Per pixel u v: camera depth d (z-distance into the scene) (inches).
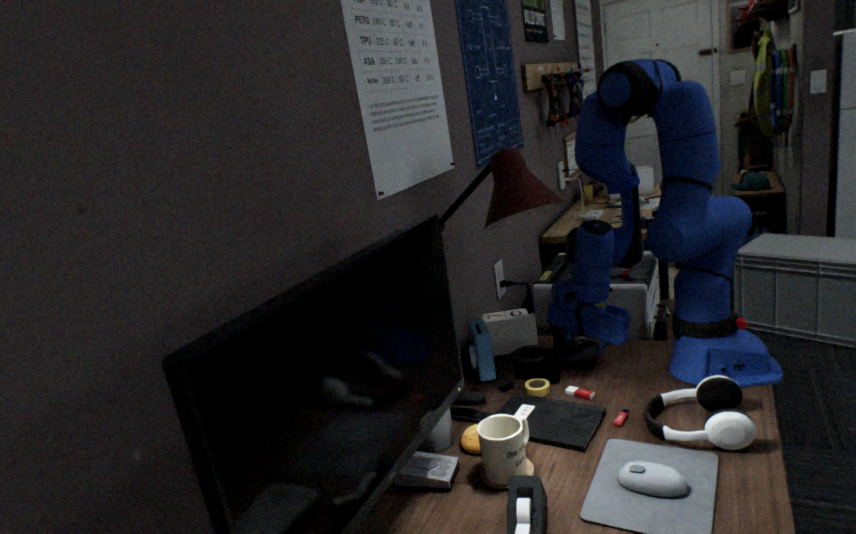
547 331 70.98
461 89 61.51
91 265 25.11
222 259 31.68
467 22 63.20
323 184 39.83
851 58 115.92
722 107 205.72
